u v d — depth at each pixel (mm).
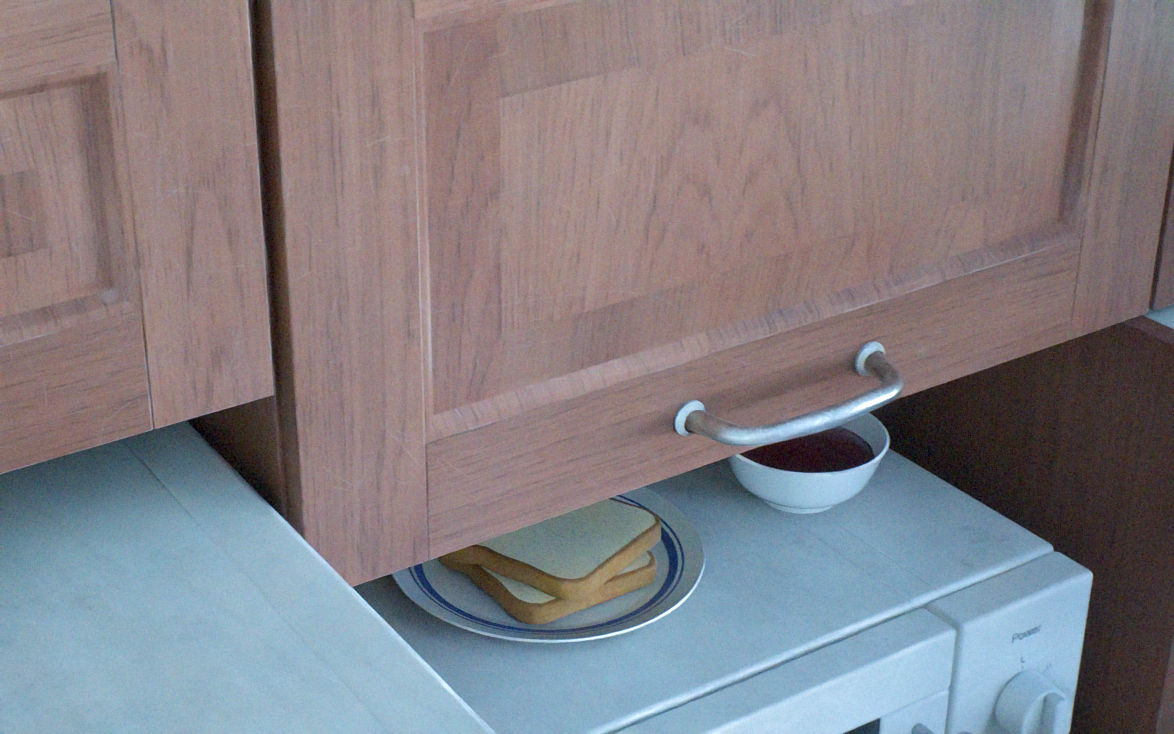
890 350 1063
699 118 933
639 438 992
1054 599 1126
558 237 916
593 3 884
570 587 1085
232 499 901
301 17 802
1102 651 1247
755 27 932
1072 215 1105
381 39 825
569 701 1041
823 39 954
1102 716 1261
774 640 1084
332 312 865
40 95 765
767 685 1049
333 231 850
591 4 884
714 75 928
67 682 774
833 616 1103
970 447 1313
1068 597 1132
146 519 888
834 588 1129
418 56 840
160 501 903
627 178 924
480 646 1091
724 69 929
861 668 1060
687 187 946
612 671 1064
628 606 1105
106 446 954
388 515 926
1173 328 1164
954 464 1332
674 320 982
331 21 810
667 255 956
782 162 971
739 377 1012
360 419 896
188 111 792
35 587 840
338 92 824
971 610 1105
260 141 838
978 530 1180
